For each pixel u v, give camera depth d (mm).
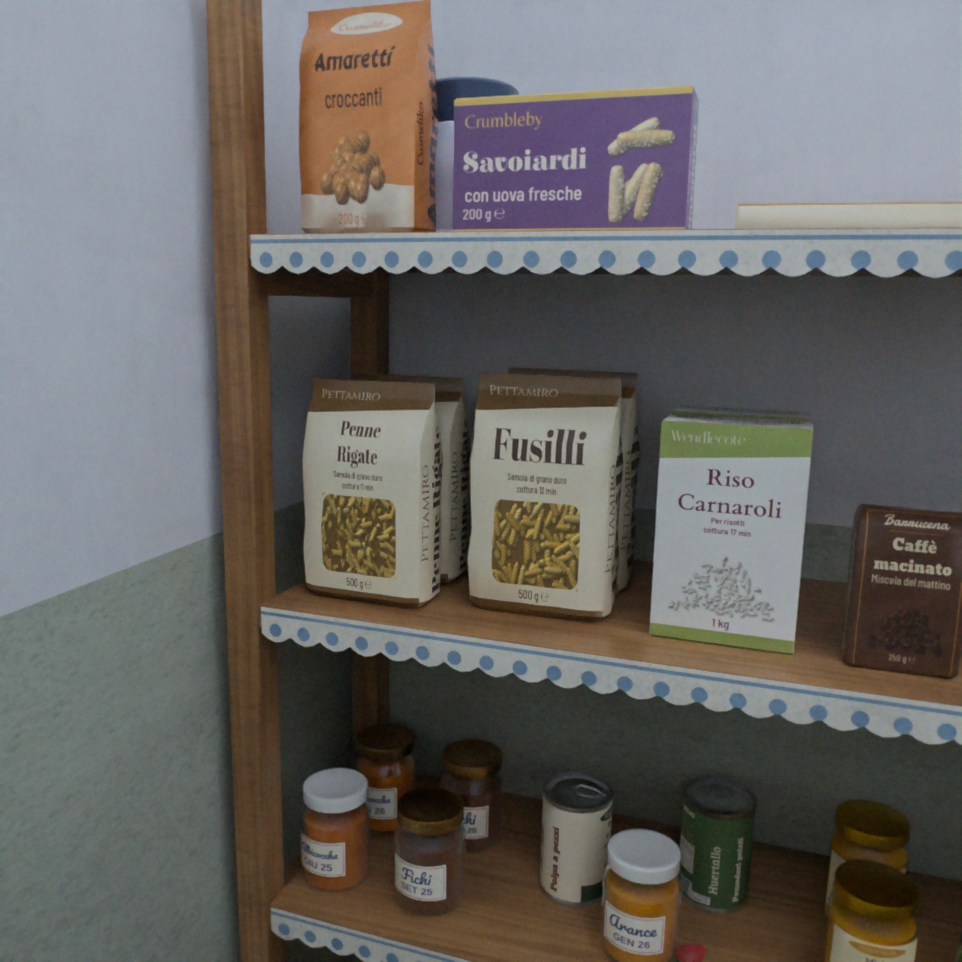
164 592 797
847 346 908
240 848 898
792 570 729
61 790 695
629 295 972
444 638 782
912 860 973
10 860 651
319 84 775
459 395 894
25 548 644
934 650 693
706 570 753
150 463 766
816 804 998
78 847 717
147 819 797
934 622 690
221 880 917
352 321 1047
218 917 917
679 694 719
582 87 952
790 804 1008
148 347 752
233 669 863
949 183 854
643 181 719
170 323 776
